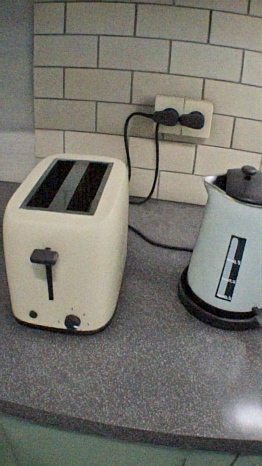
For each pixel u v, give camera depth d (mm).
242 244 552
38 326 585
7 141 964
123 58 803
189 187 941
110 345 578
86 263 516
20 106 908
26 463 666
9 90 889
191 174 927
